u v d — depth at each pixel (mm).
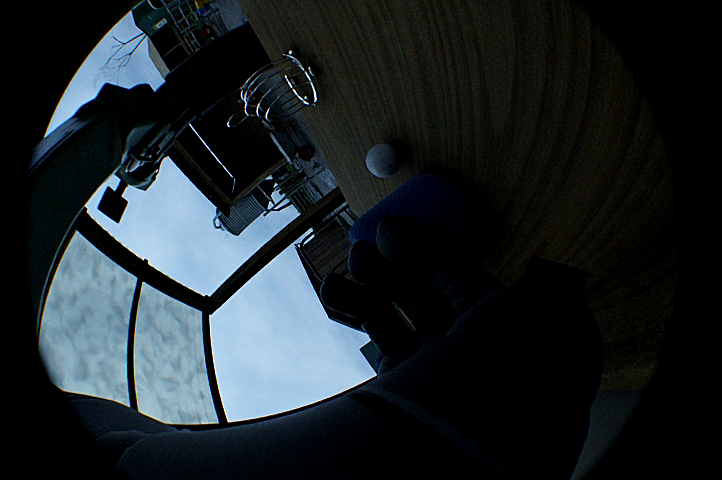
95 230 317
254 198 5667
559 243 86
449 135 132
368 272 81
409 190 176
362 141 268
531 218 105
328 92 226
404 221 68
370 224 166
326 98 244
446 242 69
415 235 66
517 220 122
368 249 84
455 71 78
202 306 1145
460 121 111
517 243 135
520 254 137
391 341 87
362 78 154
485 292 57
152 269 760
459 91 90
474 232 158
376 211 176
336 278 93
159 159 318
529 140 71
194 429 573
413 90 123
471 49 55
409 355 81
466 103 94
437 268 70
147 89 69
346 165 404
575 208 60
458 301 64
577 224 63
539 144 65
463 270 64
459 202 155
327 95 235
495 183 123
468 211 154
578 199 55
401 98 141
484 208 154
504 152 96
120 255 511
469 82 77
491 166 116
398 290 88
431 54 79
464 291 62
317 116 325
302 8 90
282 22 126
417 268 72
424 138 161
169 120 131
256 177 4926
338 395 3151
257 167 5664
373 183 353
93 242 315
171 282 898
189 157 3252
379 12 66
